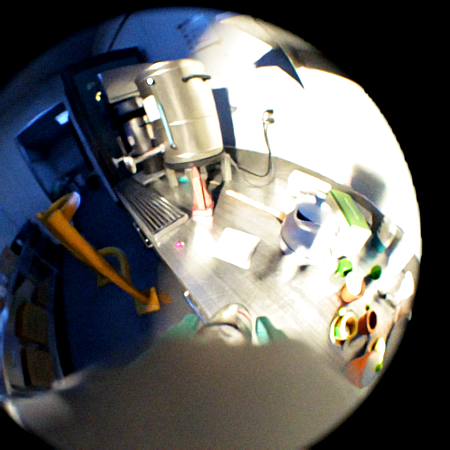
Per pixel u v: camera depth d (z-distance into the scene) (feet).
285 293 0.757
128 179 2.789
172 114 0.993
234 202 1.473
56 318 4.458
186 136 1.162
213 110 1.040
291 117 0.896
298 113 0.779
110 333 3.705
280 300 0.743
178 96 0.840
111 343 3.476
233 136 1.857
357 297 0.388
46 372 1.917
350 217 0.523
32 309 3.109
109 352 3.284
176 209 1.506
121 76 0.958
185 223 1.448
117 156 2.707
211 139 1.225
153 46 0.865
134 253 5.706
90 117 1.817
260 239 1.083
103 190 13.296
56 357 2.548
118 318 4.007
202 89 0.818
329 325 0.493
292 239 0.732
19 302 3.432
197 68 0.631
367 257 0.548
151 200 1.800
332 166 0.851
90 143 2.199
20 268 3.142
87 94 1.403
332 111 0.390
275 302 0.748
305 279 0.755
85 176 20.290
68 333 3.896
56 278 6.221
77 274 5.891
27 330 2.353
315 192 1.004
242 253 0.982
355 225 0.475
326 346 0.422
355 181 0.648
